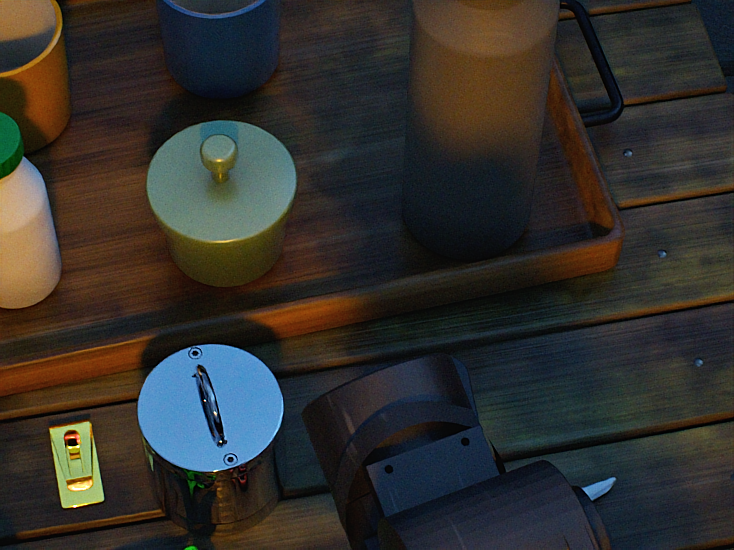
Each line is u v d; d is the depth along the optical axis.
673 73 1.268
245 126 1.147
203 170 1.124
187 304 1.155
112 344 1.106
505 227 1.151
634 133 1.240
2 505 1.087
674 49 1.280
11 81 1.143
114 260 1.171
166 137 1.223
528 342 1.152
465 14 0.998
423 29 1.017
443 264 1.173
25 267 1.114
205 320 1.116
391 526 0.634
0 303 1.143
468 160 1.085
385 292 1.131
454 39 1.006
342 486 0.701
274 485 1.065
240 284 1.158
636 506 1.093
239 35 1.183
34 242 1.102
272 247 1.145
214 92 1.230
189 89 1.236
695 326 1.160
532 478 0.641
